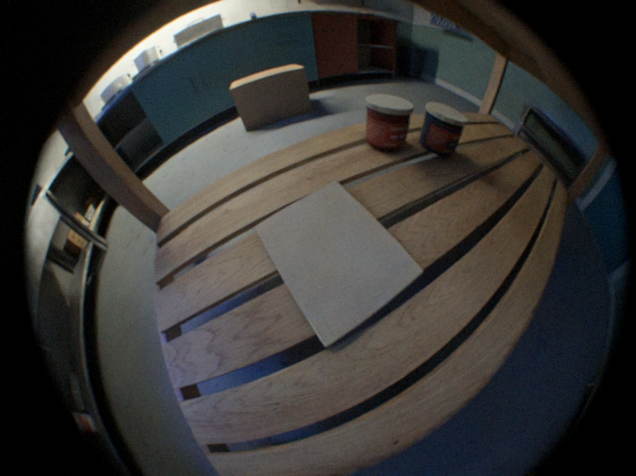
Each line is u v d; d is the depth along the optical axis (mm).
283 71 759
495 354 204
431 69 1502
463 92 1373
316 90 1355
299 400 216
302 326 266
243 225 358
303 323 267
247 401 215
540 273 245
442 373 211
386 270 280
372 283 274
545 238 279
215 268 320
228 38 593
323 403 212
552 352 290
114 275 644
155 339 484
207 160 945
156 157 1127
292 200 374
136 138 1028
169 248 356
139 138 1059
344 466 156
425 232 317
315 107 1120
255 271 311
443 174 384
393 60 1325
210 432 181
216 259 329
